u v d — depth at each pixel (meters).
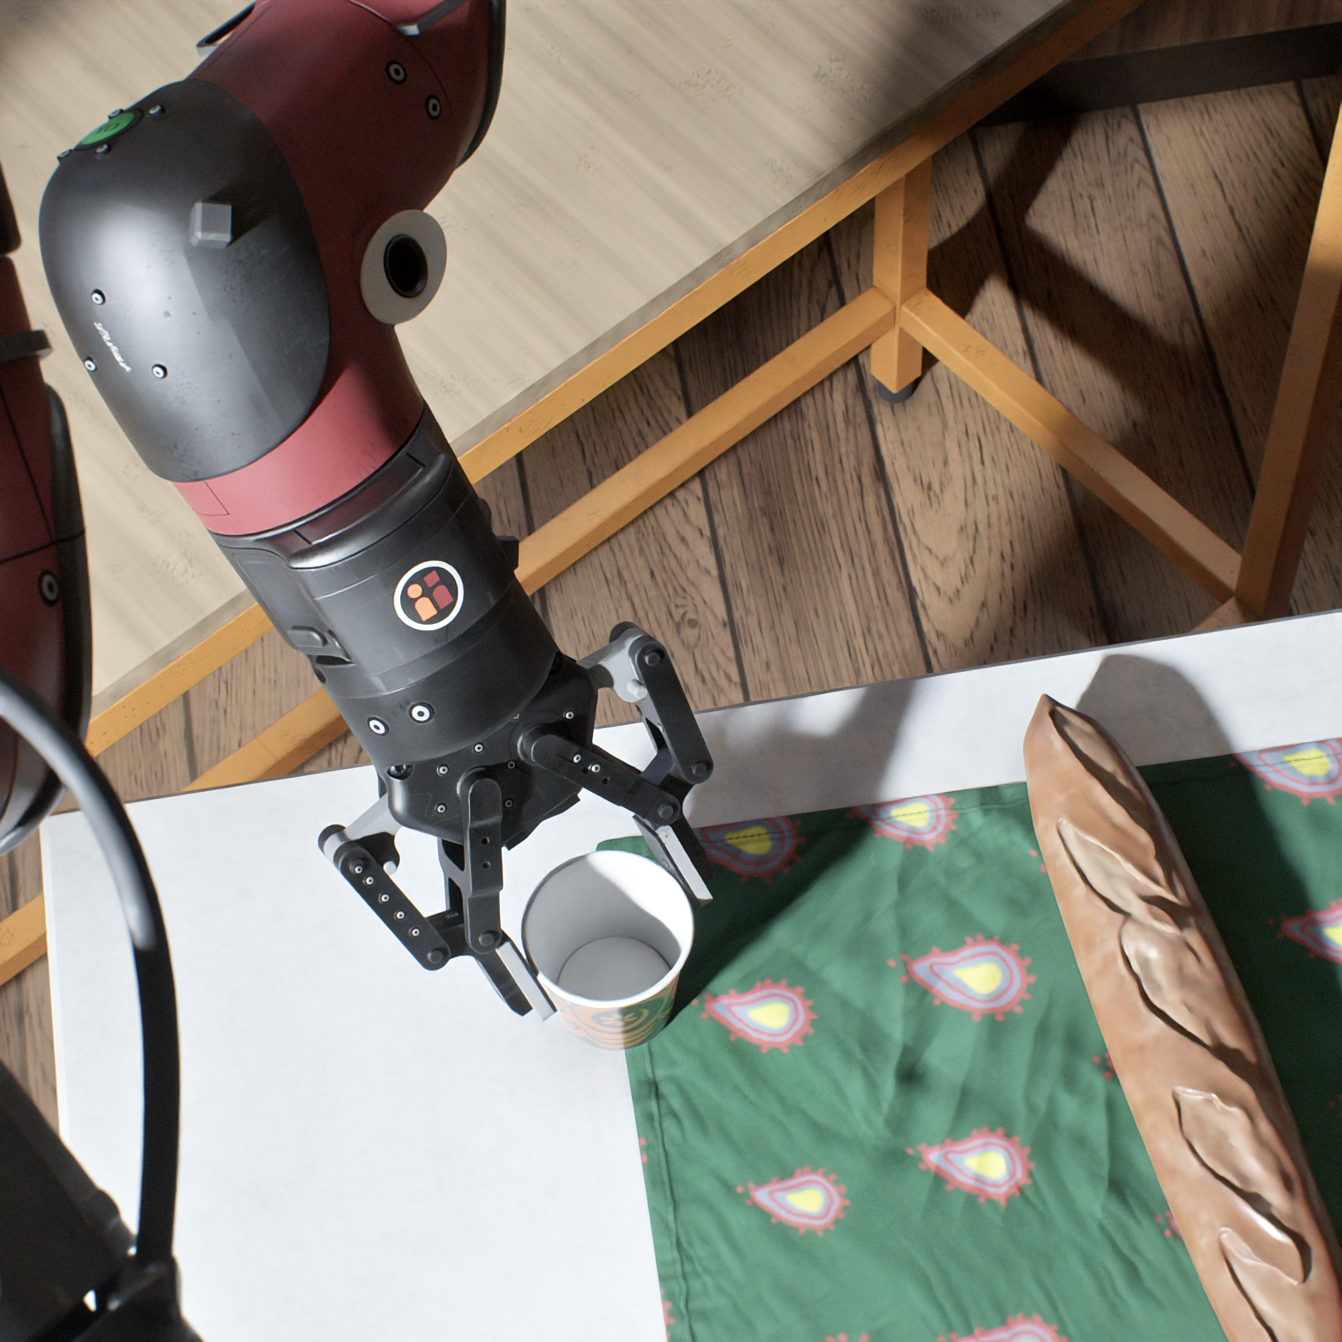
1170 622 2.325
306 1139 1.155
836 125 1.351
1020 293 2.482
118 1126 1.161
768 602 2.346
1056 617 2.331
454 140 1.041
